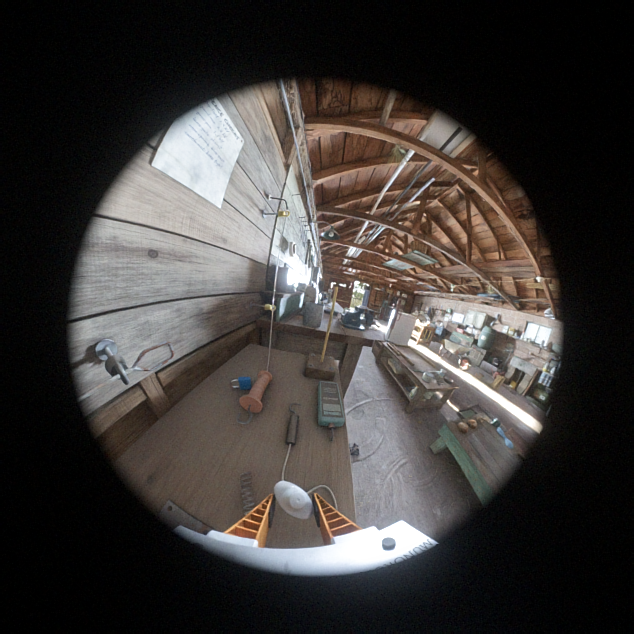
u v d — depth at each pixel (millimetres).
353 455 653
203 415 196
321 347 689
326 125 279
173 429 132
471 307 3118
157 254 114
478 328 2639
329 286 7539
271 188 366
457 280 3236
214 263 264
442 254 2787
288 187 492
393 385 1530
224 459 132
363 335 636
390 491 375
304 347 697
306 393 355
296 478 136
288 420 256
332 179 975
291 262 958
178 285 178
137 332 104
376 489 406
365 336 625
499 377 1124
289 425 230
